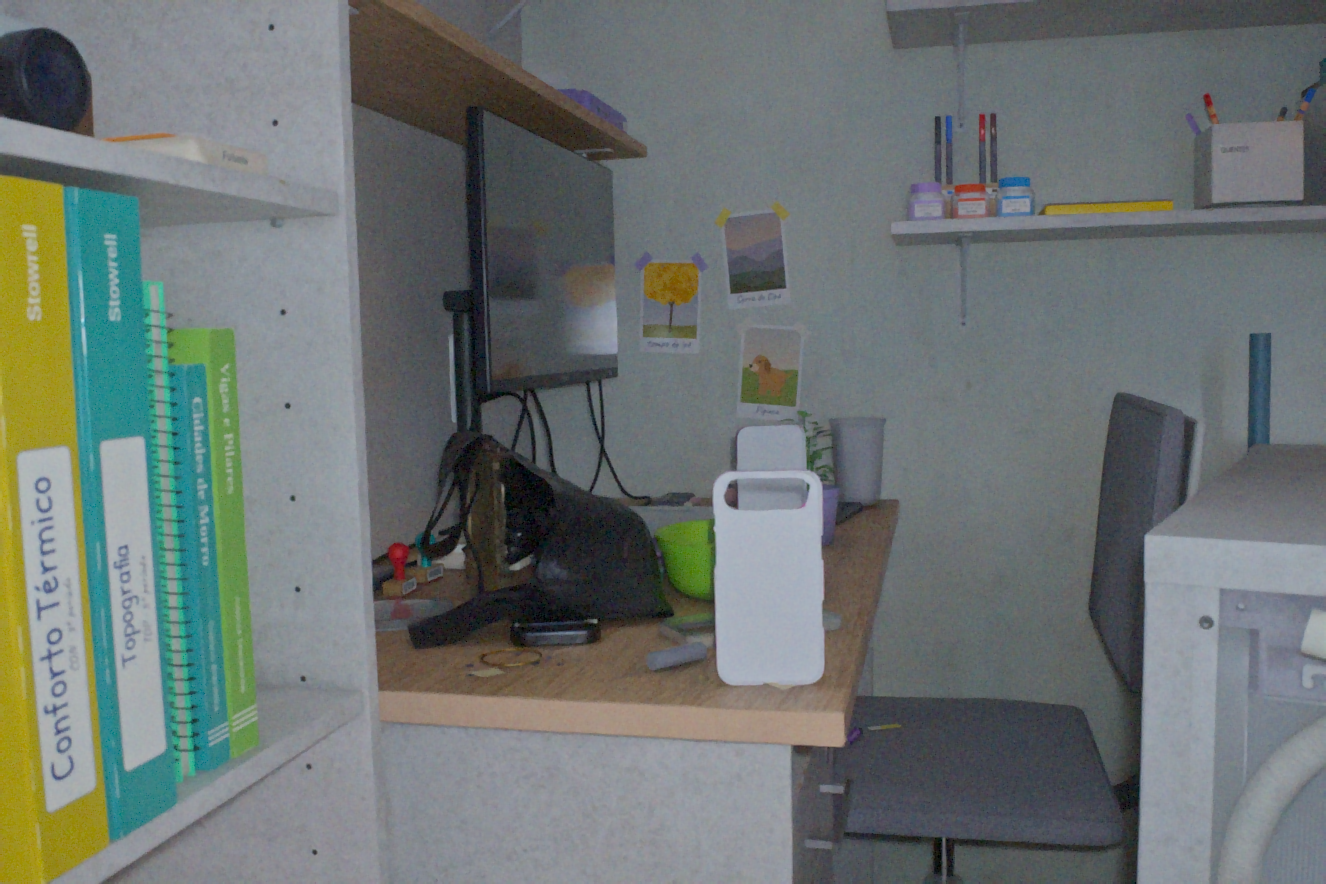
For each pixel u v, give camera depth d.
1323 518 0.724
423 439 1.553
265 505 0.816
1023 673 1.827
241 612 0.687
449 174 1.637
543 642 0.997
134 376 0.578
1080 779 1.388
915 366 1.824
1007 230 1.573
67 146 0.532
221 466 0.668
